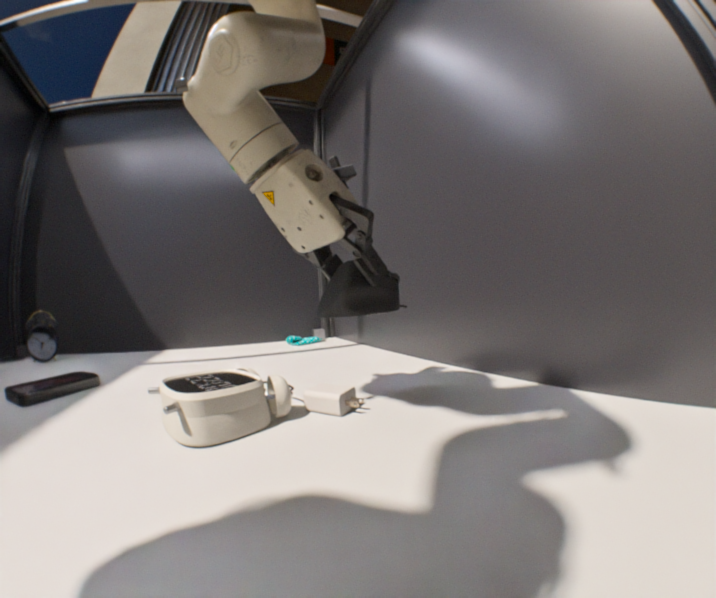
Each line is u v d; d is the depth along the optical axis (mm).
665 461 103
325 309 315
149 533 97
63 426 191
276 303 999
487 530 109
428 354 550
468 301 447
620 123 195
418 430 248
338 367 547
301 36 195
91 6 292
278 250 1011
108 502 110
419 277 567
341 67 816
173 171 843
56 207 630
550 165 290
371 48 672
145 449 191
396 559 99
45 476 105
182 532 105
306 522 129
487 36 324
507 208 362
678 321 168
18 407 195
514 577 74
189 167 870
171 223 843
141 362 598
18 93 360
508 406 272
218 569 85
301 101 1026
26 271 570
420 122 519
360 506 144
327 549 108
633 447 135
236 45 155
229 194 937
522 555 85
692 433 112
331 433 254
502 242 377
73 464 135
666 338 179
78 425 204
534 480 141
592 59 196
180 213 858
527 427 216
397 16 532
